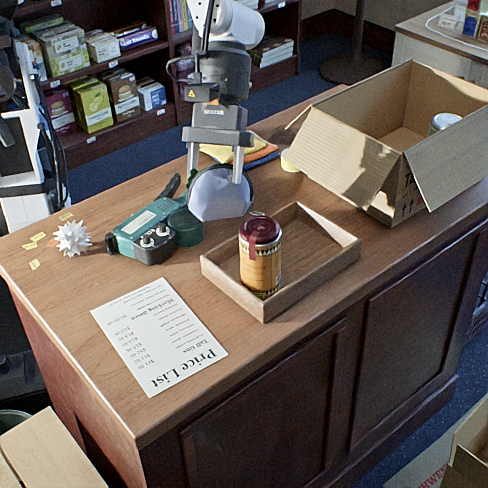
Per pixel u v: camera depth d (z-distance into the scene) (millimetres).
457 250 1377
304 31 3749
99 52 2669
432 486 1657
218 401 1047
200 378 966
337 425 1435
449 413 1838
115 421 943
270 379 1125
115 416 927
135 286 1121
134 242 1147
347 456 1578
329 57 3577
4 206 1514
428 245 1198
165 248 1152
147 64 3072
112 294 1108
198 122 1054
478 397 1877
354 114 1348
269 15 3429
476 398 1874
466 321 1649
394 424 1689
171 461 1045
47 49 2521
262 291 1055
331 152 1200
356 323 1236
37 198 1529
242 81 1034
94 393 978
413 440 1776
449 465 1522
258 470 1282
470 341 2036
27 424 1262
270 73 3345
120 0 2903
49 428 1254
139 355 1002
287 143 1459
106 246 1176
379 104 1388
